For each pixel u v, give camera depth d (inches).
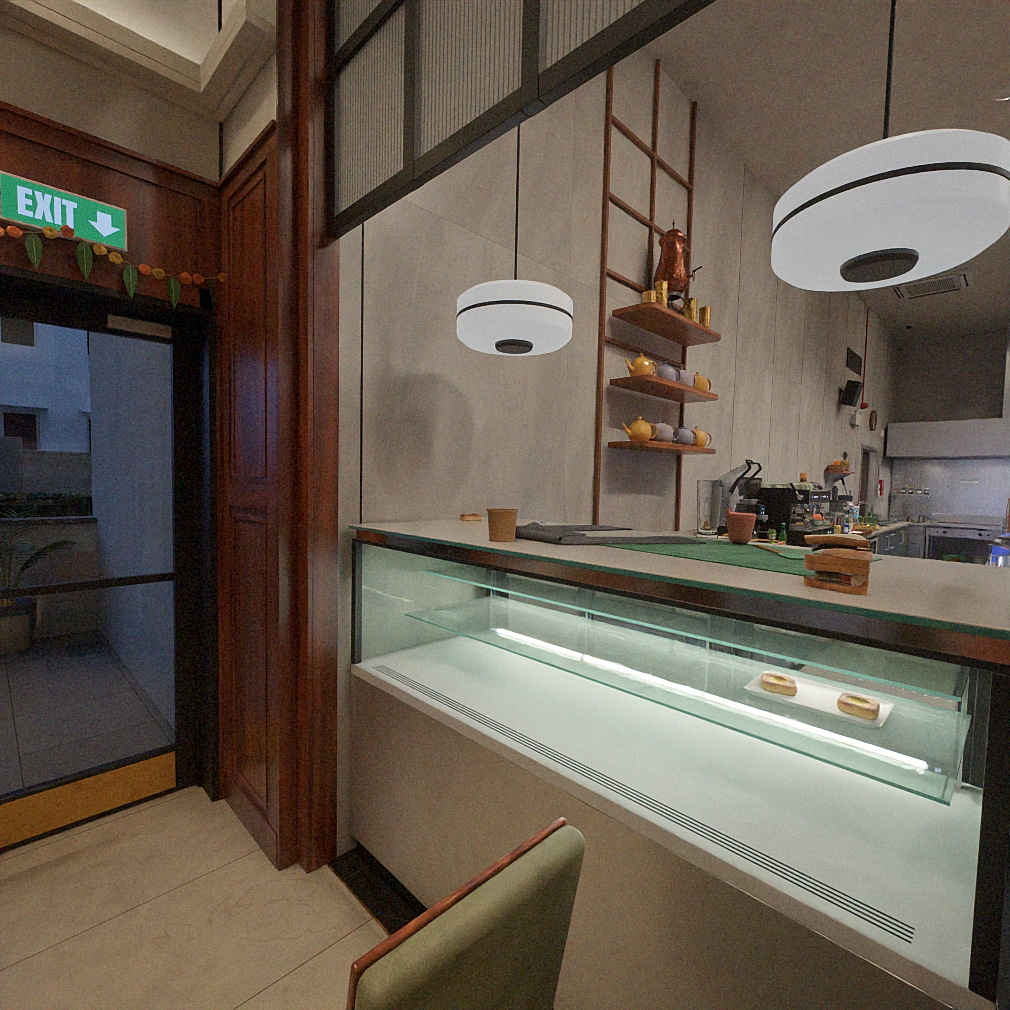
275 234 73.45
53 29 71.42
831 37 124.45
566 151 110.16
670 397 140.22
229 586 90.57
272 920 69.42
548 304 69.28
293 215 74.10
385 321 81.89
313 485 74.93
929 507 378.65
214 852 81.54
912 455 353.88
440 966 27.29
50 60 73.60
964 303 302.46
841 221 40.56
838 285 51.27
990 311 315.17
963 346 364.09
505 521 60.82
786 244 45.13
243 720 88.29
